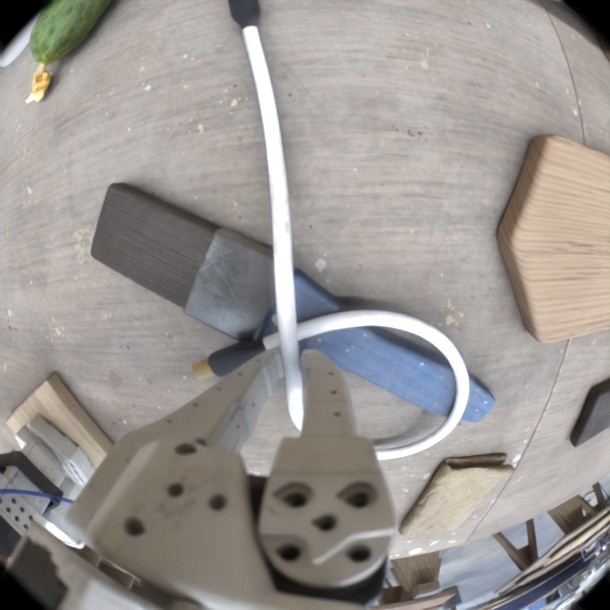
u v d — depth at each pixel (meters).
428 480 0.187
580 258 0.108
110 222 0.113
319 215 0.126
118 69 0.096
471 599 3.468
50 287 0.140
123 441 0.061
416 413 0.163
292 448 0.053
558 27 0.066
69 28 0.059
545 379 0.155
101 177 0.118
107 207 0.111
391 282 0.136
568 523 0.780
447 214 0.123
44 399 0.157
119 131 0.110
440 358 0.142
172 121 0.110
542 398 0.161
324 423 0.074
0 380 0.177
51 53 0.066
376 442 0.171
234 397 0.087
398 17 0.087
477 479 0.173
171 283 0.123
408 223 0.126
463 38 0.088
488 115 0.104
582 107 0.090
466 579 2.461
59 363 0.161
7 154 0.105
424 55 0.095
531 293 0.117
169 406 0.166
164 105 0.107
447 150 0.113
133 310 0.144
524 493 0.208
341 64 0.100
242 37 0.095
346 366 0.135
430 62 0.097
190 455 0.050
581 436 0.162
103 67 0.094
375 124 0.111
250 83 0.105
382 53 0.097
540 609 3.074
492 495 0.203
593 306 0.117
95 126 0.108
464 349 0.147
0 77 0.074
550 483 0.208
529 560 1.016
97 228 0.114
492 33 0.083
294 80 0.104
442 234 0.127
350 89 0.105
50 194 0.120
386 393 0.158
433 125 0.109
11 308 0.147
